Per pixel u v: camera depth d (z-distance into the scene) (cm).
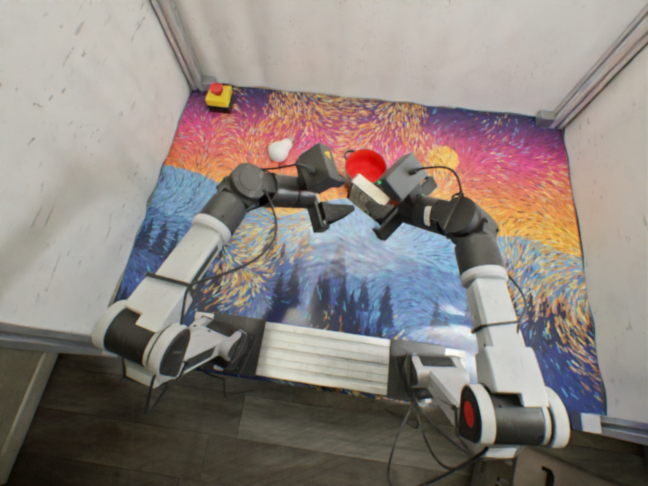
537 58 93.0
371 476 149.3
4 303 60.4
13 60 56.7
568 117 104.3
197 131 110.0
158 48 95.3
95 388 163.6
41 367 160.5
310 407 159.8
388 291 89.8
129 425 157.5
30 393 156.2
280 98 115.0
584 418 75.1
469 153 106.0
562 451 152.3
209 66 111.5
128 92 85.0
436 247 94.3
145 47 90.0
